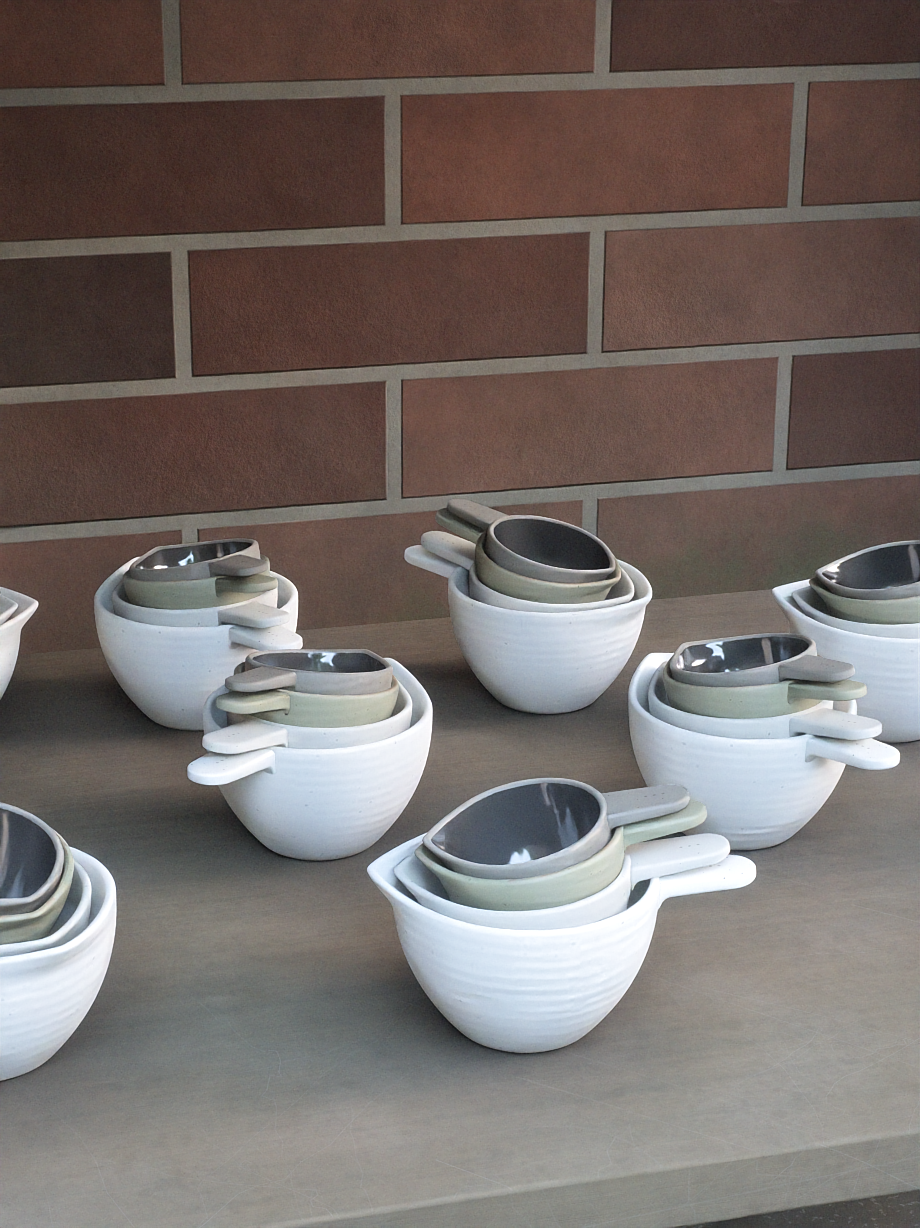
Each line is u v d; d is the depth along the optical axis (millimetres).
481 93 1217
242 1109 789
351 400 1255
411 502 1284
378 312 1243
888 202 1298
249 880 947
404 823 998
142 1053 822
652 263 1273
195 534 1258
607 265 1267
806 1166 774
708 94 1249
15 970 763
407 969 879
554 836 845
